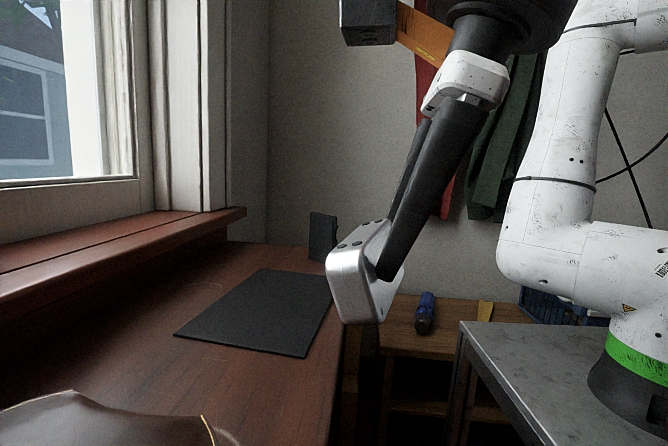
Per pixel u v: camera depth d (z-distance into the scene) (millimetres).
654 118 998
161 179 677
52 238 432
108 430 189
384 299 243
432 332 894
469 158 1076
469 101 180
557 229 474
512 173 892
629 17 456
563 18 197
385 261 234
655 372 388
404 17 227
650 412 398
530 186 505
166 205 687
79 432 186
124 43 585
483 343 582
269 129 1122
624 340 421
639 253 399
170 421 203
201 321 382
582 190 473
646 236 409
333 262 228
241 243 751
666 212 1046
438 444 980
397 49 1035
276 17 1052
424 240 1142
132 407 249
